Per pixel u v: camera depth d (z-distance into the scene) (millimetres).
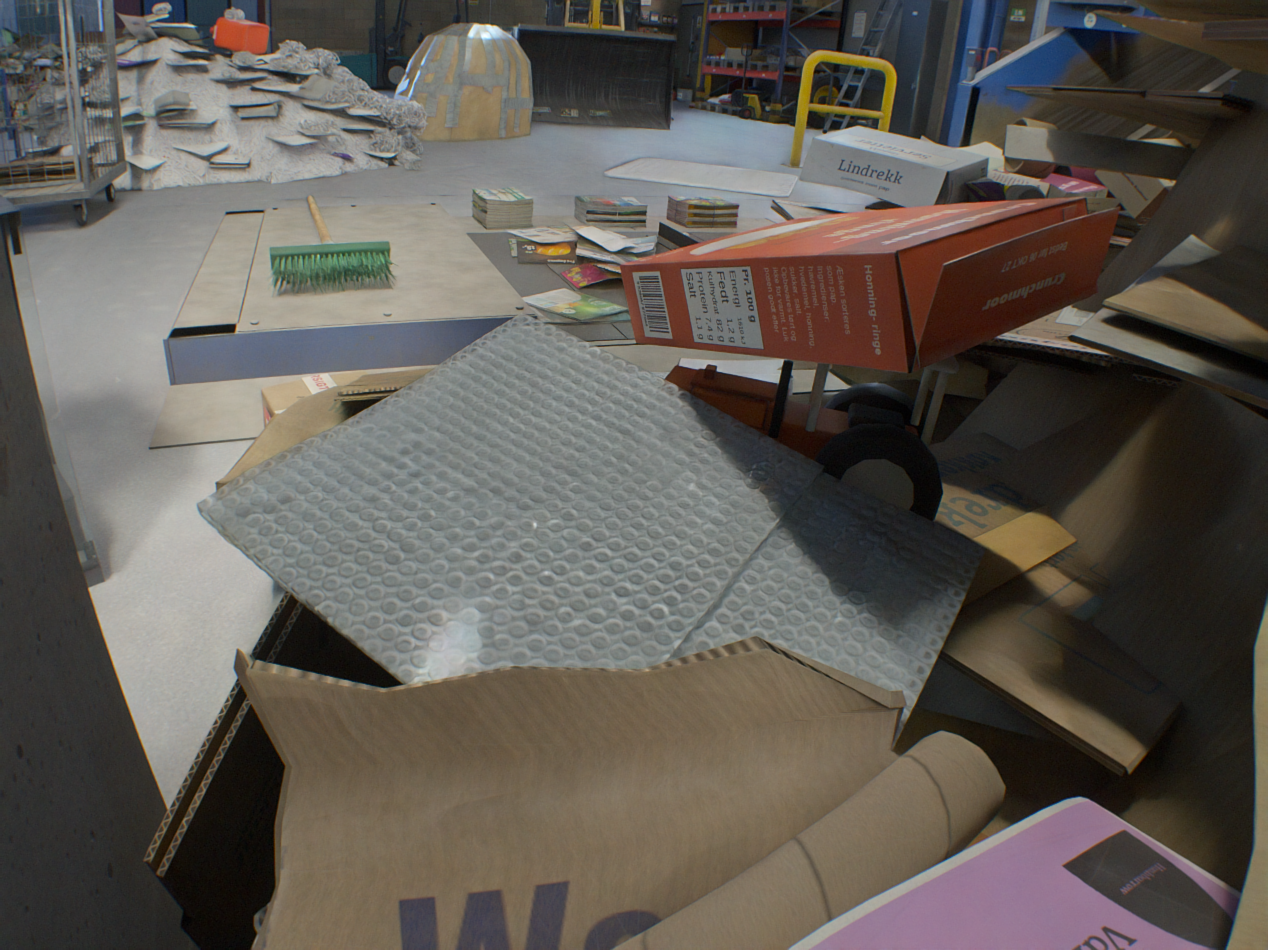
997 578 522
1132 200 1064
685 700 343
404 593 394
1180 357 360
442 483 462
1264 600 389
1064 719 396
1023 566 542
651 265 556
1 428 314
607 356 1998
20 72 8108
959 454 745
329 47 15209
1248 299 422
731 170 5697
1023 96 3742
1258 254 535
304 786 293
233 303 1854
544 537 448
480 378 558
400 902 272
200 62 4053
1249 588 400
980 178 1025
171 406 1573
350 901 269
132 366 1765
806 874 264
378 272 1946
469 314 1856
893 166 1033
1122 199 1042
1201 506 489
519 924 273
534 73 9130
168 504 1256
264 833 554
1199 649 416
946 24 9840
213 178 4116
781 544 478
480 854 293
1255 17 703
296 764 295
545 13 16344
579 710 331
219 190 3935
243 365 1707
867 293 394
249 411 1576
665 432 512
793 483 490
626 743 331
